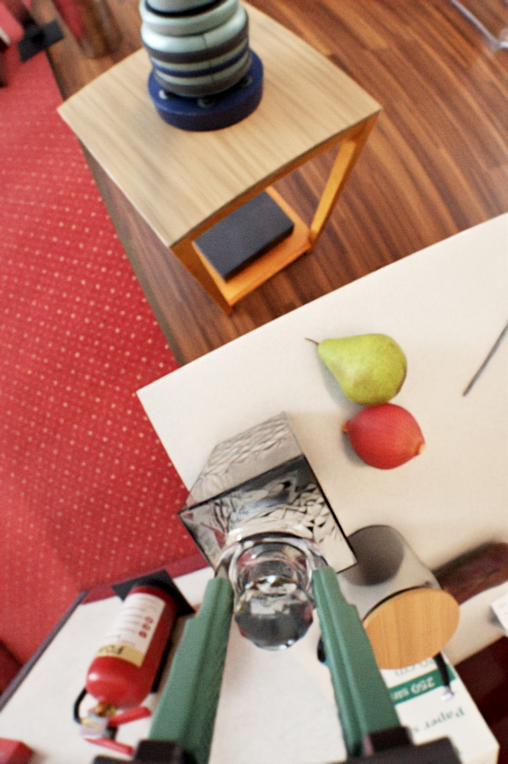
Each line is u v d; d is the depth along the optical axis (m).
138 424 1.309
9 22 1.178
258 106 0.427
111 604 1.174
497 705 0.287
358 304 0.376
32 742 0.472
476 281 0.369
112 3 1.170
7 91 1.221
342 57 1.179
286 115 0.427
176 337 1.284
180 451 0.391
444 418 0.381
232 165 0.435
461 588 0.342
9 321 1.298
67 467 1.330
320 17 1.160
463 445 0.382
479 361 0.375
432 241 1.232
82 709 0.598
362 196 1.229
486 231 0.364
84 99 0.431
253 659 0.652
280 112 0.427
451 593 0.342
